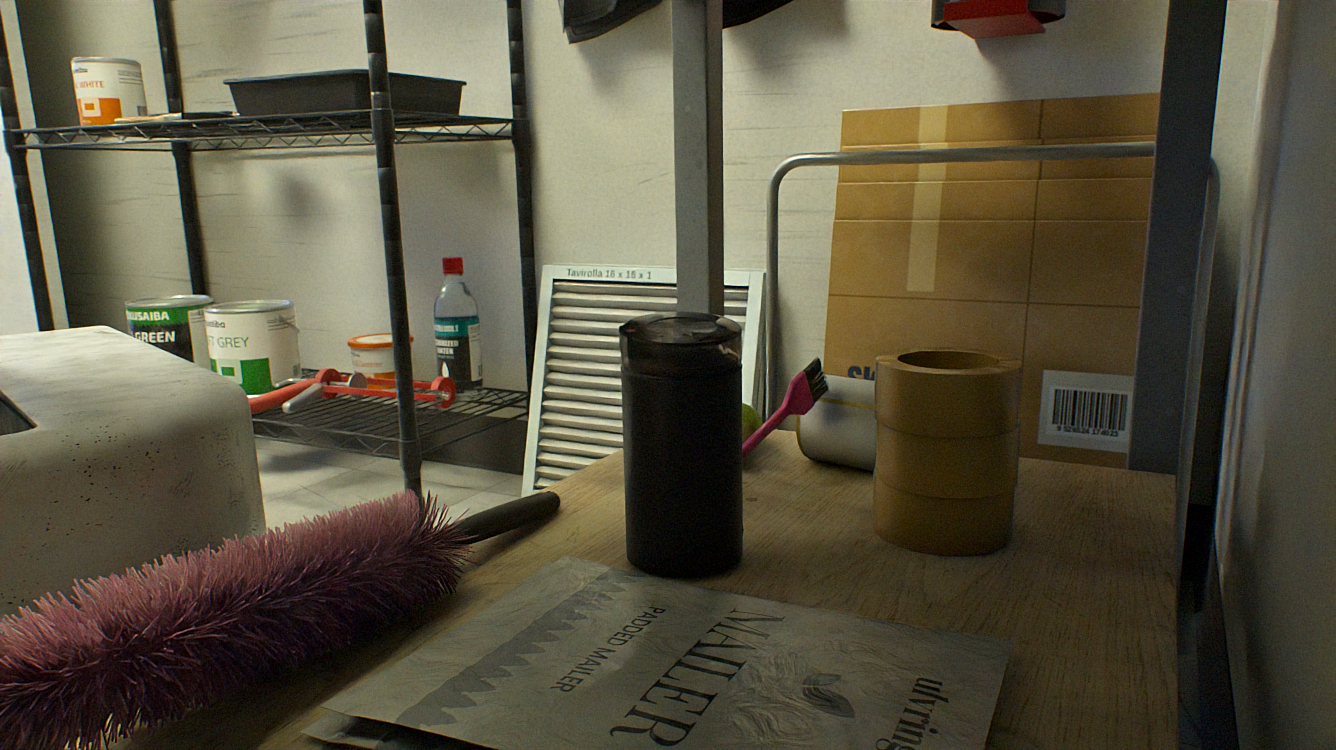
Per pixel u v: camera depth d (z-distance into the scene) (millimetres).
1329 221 524
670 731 464
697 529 677
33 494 604
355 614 634
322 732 497
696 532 677
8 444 600
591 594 633
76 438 622
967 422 687
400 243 1329
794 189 1393
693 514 674
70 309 2286
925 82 1279
